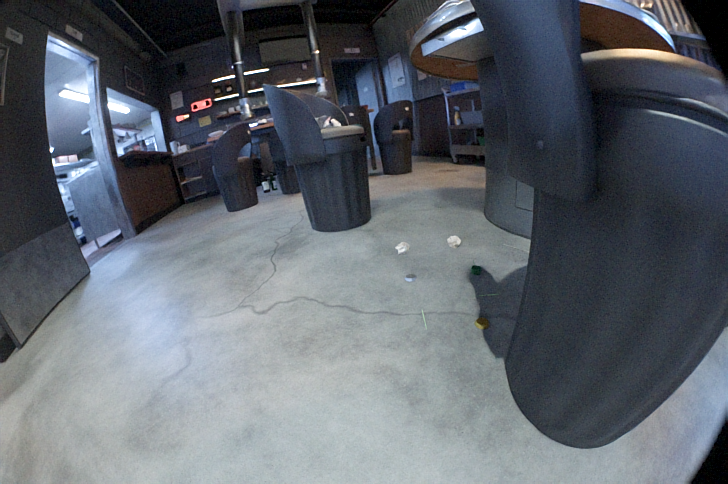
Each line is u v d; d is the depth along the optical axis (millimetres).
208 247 1141
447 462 208
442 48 504
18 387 230
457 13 357
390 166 2190
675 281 55
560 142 113
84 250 2263
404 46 2993
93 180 1716
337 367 395
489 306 453
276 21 2872
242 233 1251
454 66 806
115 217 1952
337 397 338
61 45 600
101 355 444
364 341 443
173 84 2910
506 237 715
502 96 577
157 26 1826
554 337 183
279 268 791
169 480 192
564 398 163
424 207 1143
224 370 411
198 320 576
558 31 68
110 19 1103
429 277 599
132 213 2001
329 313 539
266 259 877
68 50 716
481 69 627
